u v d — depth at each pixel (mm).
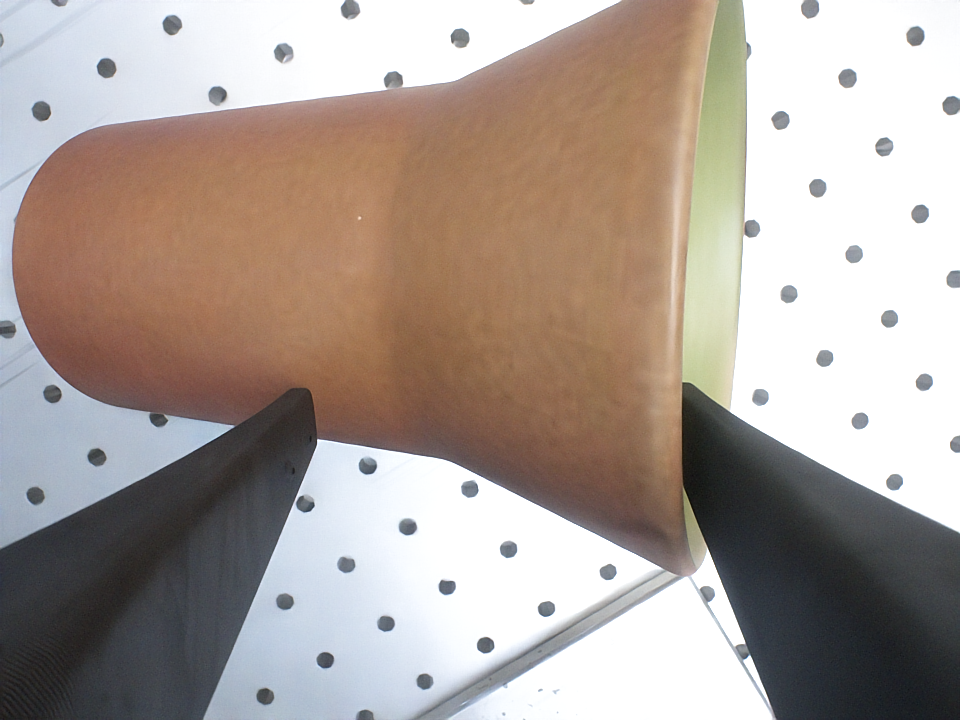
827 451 254
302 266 106
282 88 236
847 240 246
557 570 257
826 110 241
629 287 76
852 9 237
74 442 248
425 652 259
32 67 234
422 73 237
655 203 74
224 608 75
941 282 248
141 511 67
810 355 250
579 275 80
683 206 73
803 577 61
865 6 237
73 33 233
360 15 234
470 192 91
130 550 60
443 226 93
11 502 250
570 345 82
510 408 92
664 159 74
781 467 74
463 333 93
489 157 90
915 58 239
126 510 67
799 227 245
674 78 77
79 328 129
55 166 134
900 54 239
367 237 101
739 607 77
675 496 83
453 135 97
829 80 240
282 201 108
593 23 94
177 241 116
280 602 260
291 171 109
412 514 254
